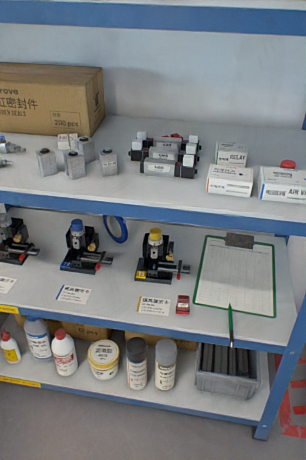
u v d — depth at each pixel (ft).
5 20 2.057
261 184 2.567
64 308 3.467
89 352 4.205
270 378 4.745
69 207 2.735
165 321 3.362
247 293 3.613
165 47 3.429
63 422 4.294
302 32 1.852
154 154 2.958
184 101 3.685
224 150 2.916
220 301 3.532
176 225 4.574
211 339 3.325
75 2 1.949
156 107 3.767
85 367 4.399
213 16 1.877
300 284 4.781
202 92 3.606
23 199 2.765
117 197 2.628
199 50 3.396
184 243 4.212
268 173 2.639
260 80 3.455
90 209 2.713
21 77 3.228
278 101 3.535
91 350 4.225
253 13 1.841
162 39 3.395
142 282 3.736
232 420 4.051
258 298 3.565
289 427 4.273
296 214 2.487
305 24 1.831
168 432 4.219
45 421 4.300
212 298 3.560
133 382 4.100
